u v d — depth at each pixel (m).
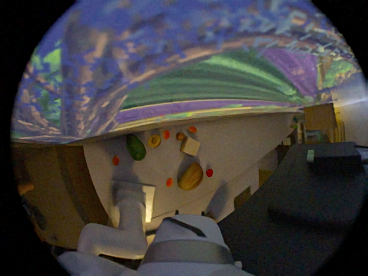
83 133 0.180
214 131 0.614
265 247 0.080
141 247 0.148
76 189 0.304
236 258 0.080
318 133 5.038
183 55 0.067
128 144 0.352
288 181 0.180
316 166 0.148
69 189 0.247
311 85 0.130
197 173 0.459
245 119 0.778
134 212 0.269
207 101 0.218
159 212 0.435
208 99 0.205
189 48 0.060
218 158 0.620
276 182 0.230
